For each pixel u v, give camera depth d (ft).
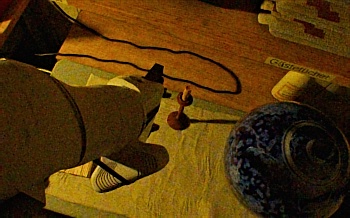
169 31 1.365
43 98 0.484
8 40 3.138
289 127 1.871
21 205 0.548
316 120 1.939
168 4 1.376
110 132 0.811
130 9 1.338
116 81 1.102
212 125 2.720
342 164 1.855
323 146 1.688
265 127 1.882
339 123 3.975
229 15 1.396
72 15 3.339
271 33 1.373
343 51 1.382
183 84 2.943
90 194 2.355
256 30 1.380
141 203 2.376
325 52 1.379
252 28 1.382
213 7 1.403
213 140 2.664
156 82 1.293
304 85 2.666
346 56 1.376
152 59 3.013
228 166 2.023
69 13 3.319
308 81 2.629
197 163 2.562
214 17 1.380
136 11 1.338
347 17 1.195
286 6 1.203
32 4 3.342
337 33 1.271
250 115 2.038
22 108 0.438
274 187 1.759
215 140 2.667
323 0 1.167
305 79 2.610
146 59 3.004
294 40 1.372
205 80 2.992
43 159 0.466
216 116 2.760
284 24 1.323
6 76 0.452
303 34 1.324
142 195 2.402
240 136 1.960
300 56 1.351
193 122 2.709
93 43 3.000
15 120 0.425
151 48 3.047
